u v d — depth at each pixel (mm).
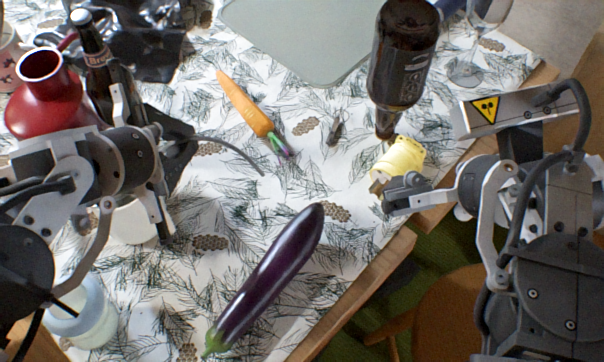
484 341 347
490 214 332
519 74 828
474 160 445
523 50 852
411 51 581
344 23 891
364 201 710
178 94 811
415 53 585
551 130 1350
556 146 1373
